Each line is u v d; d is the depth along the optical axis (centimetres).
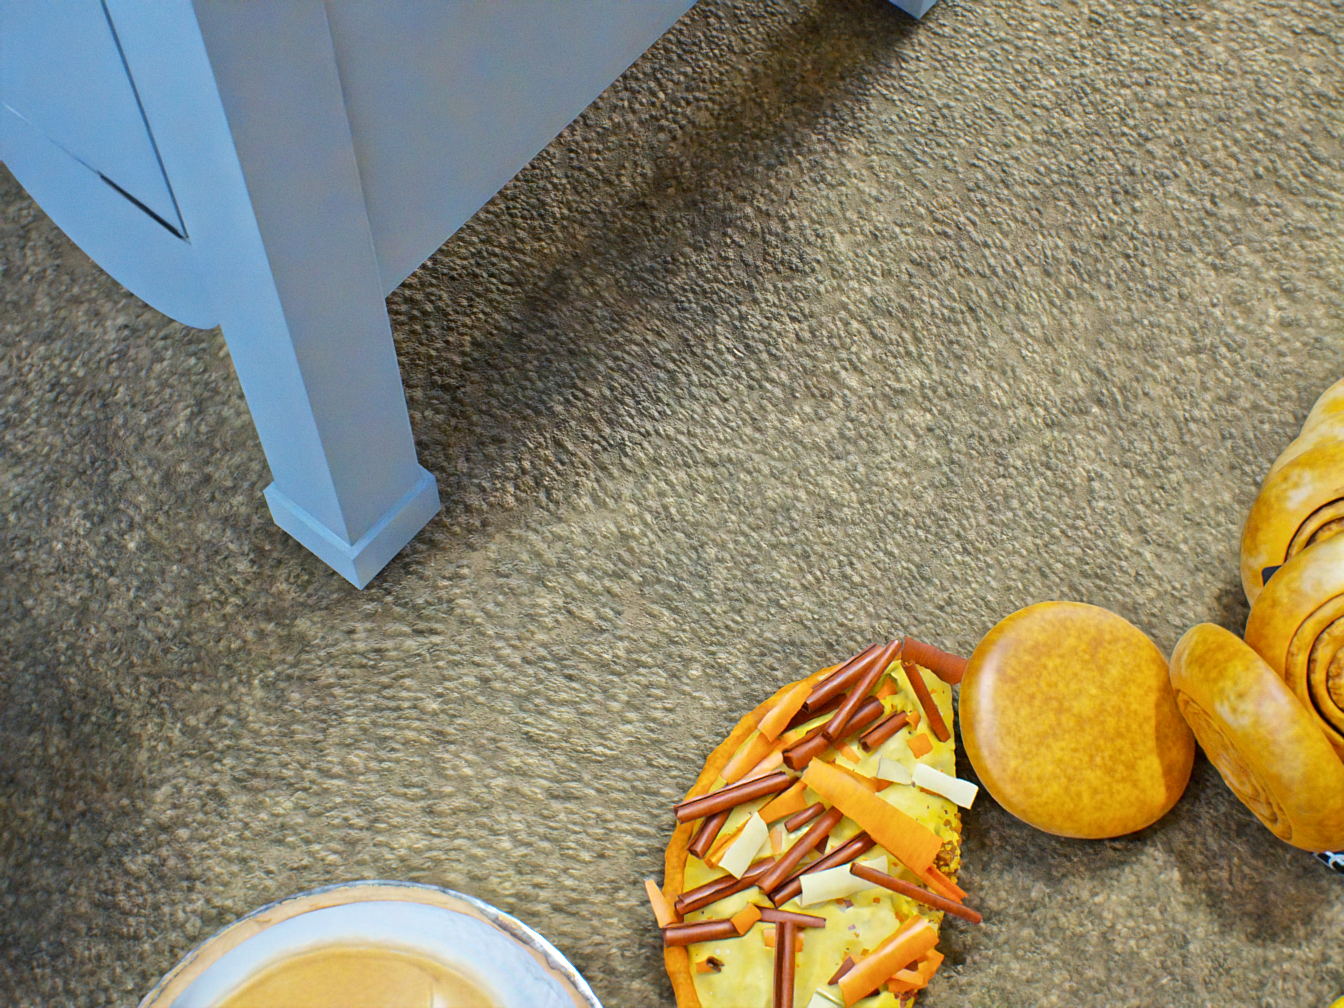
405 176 79.6
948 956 92.4
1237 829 95.7
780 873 88.9
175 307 86.2
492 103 82.0
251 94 66.6
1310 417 104.4
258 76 66.4
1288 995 92.1
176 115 69.1
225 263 77.4
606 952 91.9
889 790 92.7
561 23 82.8
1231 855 95.1
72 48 71.1
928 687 94.7
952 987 91.7
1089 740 93.3
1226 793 96.5
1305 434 98.8
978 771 92.5
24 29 73.0
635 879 93.5
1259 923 93.6
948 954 92.4
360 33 70.8
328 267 77.8
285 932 86.2
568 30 83.7
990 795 96.0
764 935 89.3
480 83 80.1
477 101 80.8
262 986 84.0
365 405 87.9
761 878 88.8
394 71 74.2
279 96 68.1
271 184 70.9
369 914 86.7
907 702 94.4
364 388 86.8
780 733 93.7
